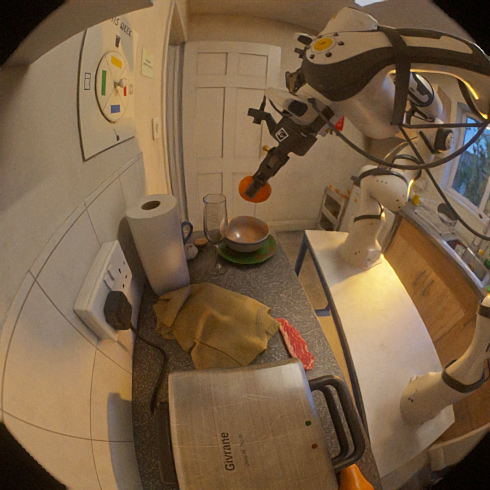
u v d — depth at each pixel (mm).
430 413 174
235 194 1829
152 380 288
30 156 93
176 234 388
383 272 702
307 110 240
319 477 99
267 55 1046
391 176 495
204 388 216
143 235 340
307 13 676
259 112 293
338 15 152
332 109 238
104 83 191
